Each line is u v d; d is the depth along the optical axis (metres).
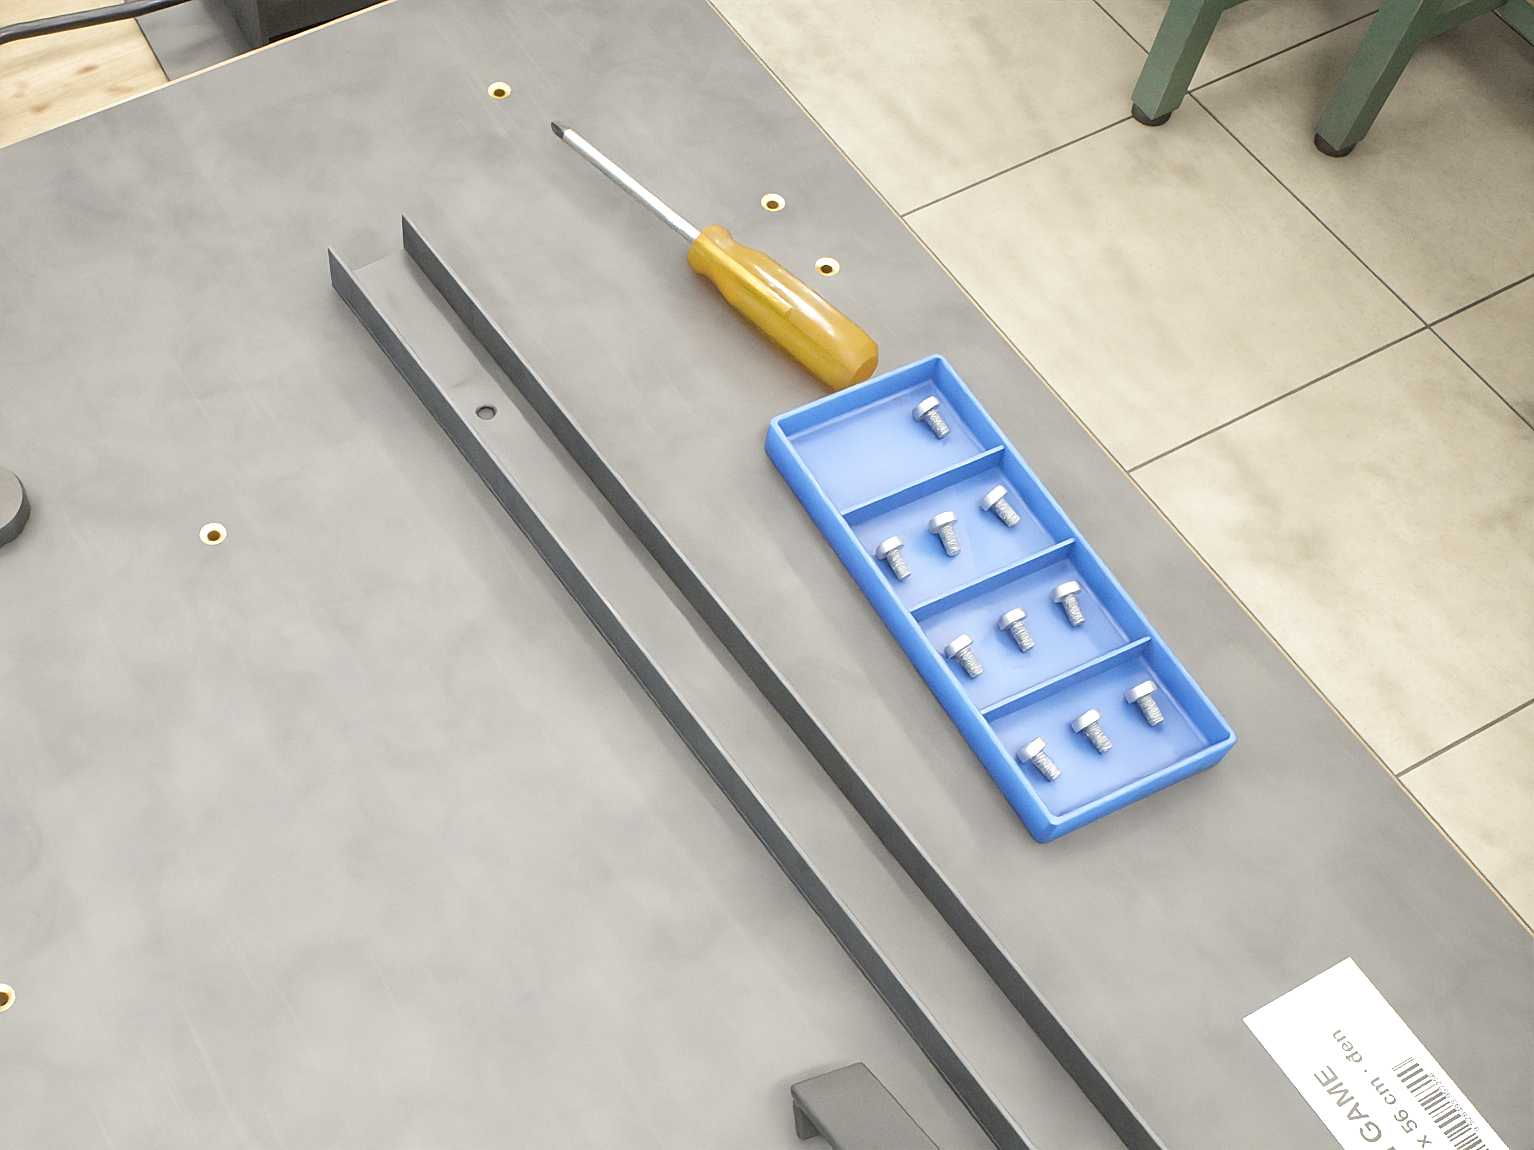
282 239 0.736
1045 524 0.663
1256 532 1.601
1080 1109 0.567
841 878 0.603
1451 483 1.625
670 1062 0.577
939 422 0.680
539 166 0.754
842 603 0.656
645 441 0.689
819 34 1.888
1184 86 1.790
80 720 0.634
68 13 0.944
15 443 0.689
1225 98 1.845
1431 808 1.477
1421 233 1.761
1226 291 1.728
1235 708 0.636
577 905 0.602
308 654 0.646
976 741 0.621
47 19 0.884
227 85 0.775
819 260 0.730
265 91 0.774
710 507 0.675
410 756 0.627
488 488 0.679
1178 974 0.590
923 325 0.715
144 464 0.684
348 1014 0.584
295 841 0.612
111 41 0.934
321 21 0.911
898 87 1.852
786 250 0.733
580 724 0.633
